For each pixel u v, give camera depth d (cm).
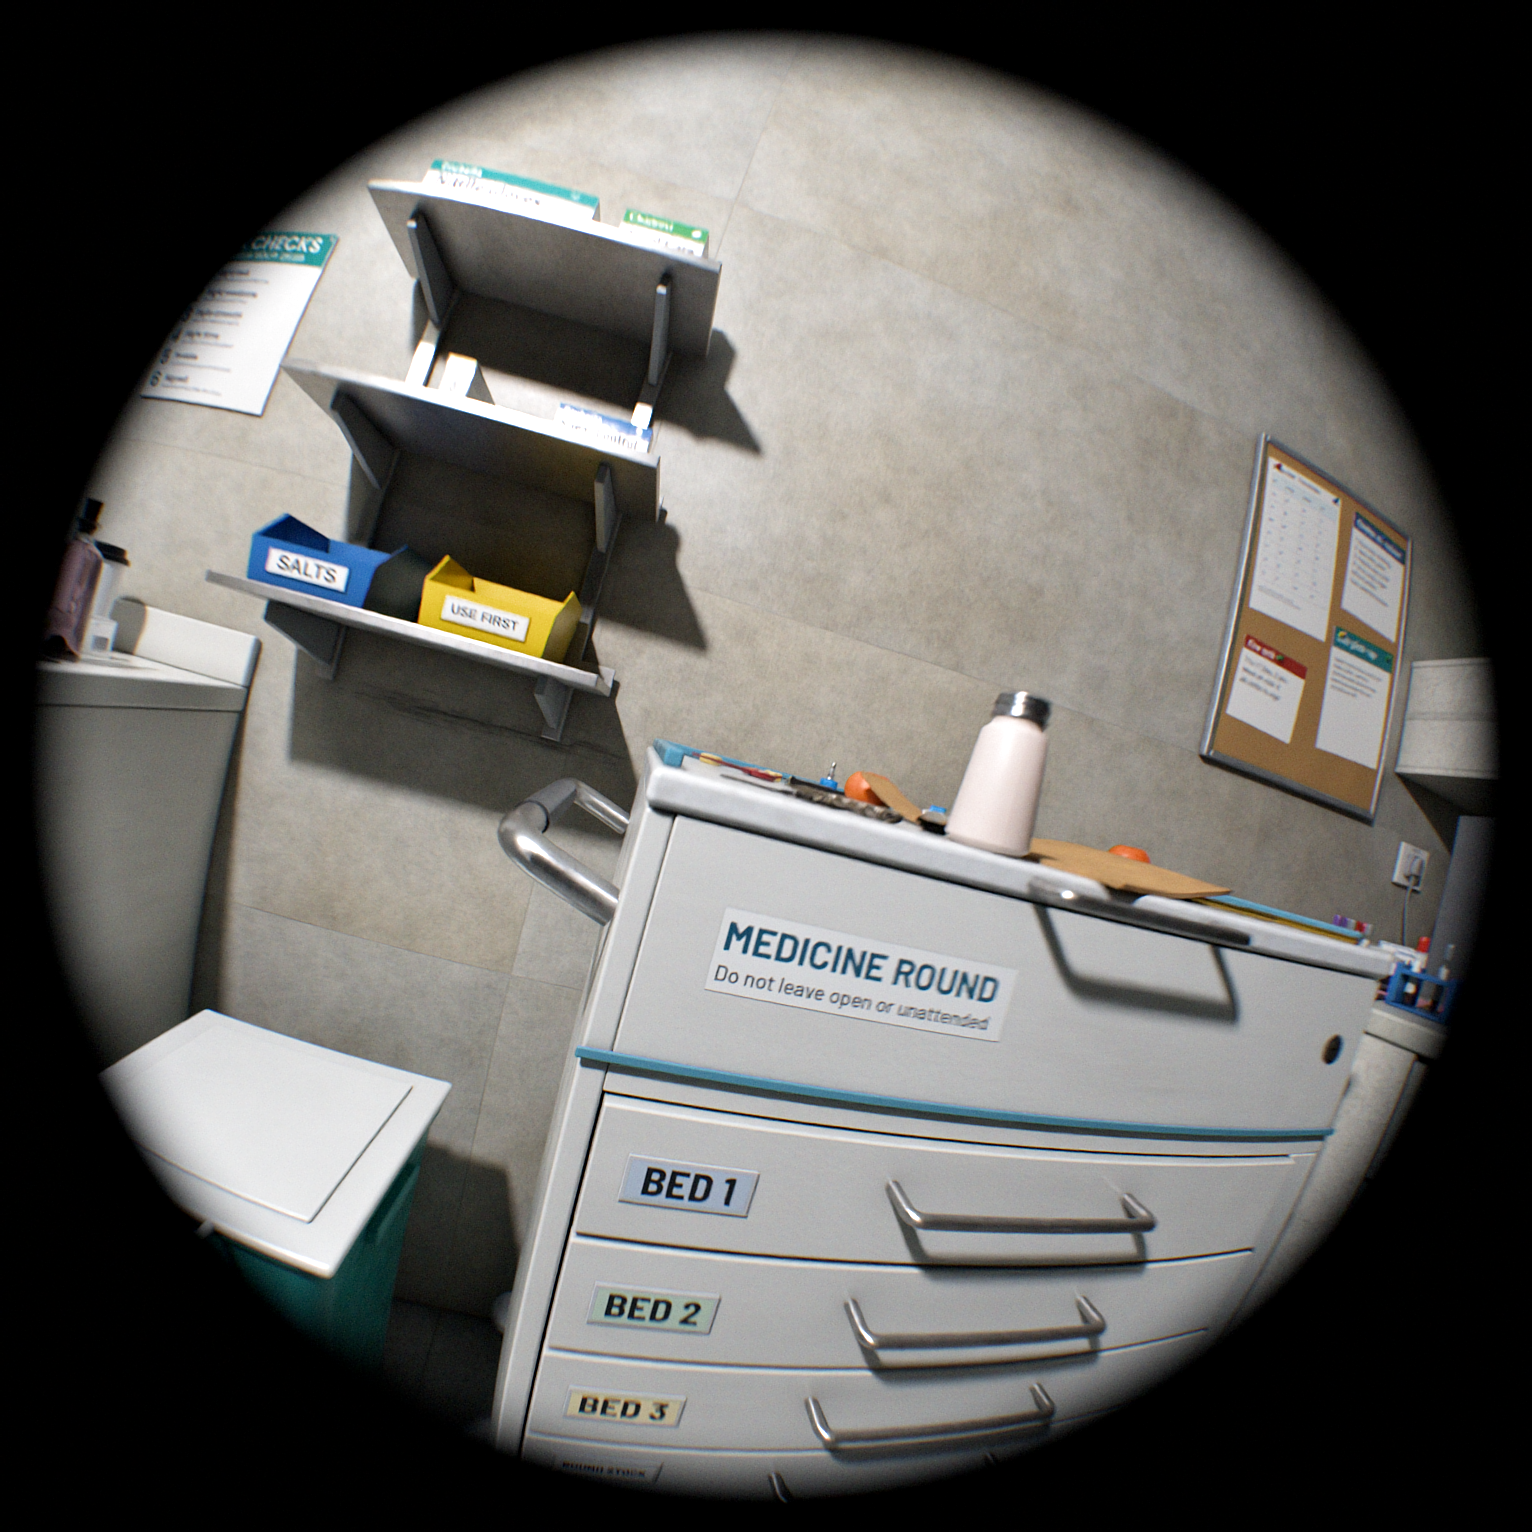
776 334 90.4
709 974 37.0
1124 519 101.6
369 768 84.1
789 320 90.6
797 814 37.0
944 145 93.2
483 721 86.4
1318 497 107.5
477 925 87.6
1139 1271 44.4
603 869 90.2
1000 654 98.8
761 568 91.8
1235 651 105.2
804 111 89.0
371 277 80.0
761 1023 37.8
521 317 84.1
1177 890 47.0
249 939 82.1
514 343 84.2
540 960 89.3
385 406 67.4
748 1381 38.5
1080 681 101.5
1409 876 115.9
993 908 40.3
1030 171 96.0
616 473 72.7
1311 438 108.5
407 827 85.4
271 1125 54.5
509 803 87.6
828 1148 38.4
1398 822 117.1
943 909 39.6
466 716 86.0
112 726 56.8
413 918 86.1
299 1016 83.8
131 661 68.5
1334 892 114.2
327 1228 45.9
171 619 76.3
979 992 40.4
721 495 90.3
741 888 37.1
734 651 91.8
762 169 88.5
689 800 35.8
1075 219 97.8
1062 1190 42.1
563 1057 90.5
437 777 85.7
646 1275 36.7
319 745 82.8
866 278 92.2
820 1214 38.6
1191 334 102.7
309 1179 49.9
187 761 71.3
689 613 90.4
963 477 96.4
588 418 74.4
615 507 83.9
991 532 97.6
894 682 96.1
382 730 84.2
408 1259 87.8
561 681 75.6
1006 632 98.8
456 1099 88.2
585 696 88.6
